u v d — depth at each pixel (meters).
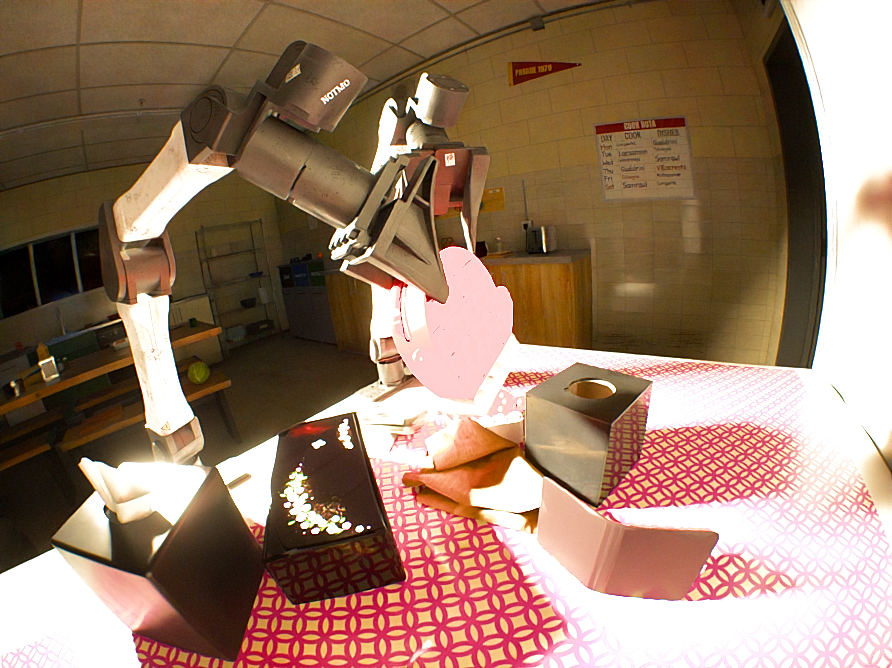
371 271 0.319
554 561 0.295
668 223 1.884
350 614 0.257
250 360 3.761
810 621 0.090
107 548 0.153
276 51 1.947
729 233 1.621
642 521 0.313
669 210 1.853
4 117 0.786
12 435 1.048
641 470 0.398
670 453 0.413
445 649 0.214
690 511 0.299
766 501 0.255
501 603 0.257
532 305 2.121
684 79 1.454
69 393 2.233
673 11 1.262
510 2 1.689
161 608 0.154
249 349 4.278
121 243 0.285
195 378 1.766
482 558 0.319
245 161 0.208
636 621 0.196
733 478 0.318
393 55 2.417
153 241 0.338
